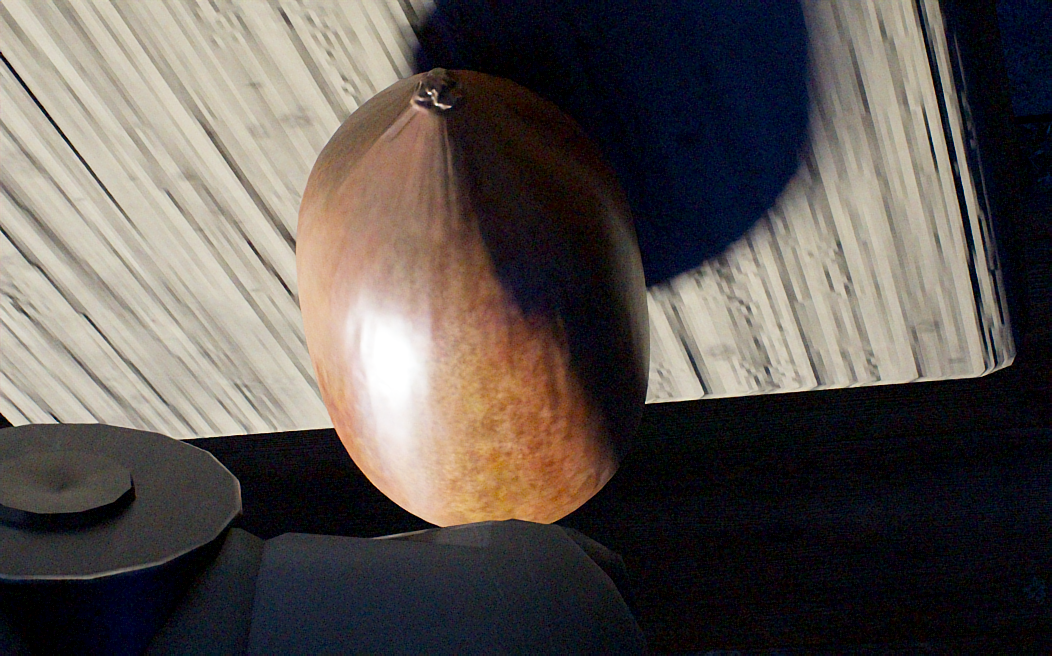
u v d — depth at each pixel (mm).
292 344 161
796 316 153
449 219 119
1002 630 1280
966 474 1334
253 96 135
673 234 145
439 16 126
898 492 1341
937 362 157
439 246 119
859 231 143
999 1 1247
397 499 140
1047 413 1343
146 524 82
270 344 162
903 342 155
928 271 147
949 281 148
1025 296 156
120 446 88
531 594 81
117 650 79
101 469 85
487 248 119
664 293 152
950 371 158
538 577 82
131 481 84
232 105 136
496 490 135
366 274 121
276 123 137
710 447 1399
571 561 83
